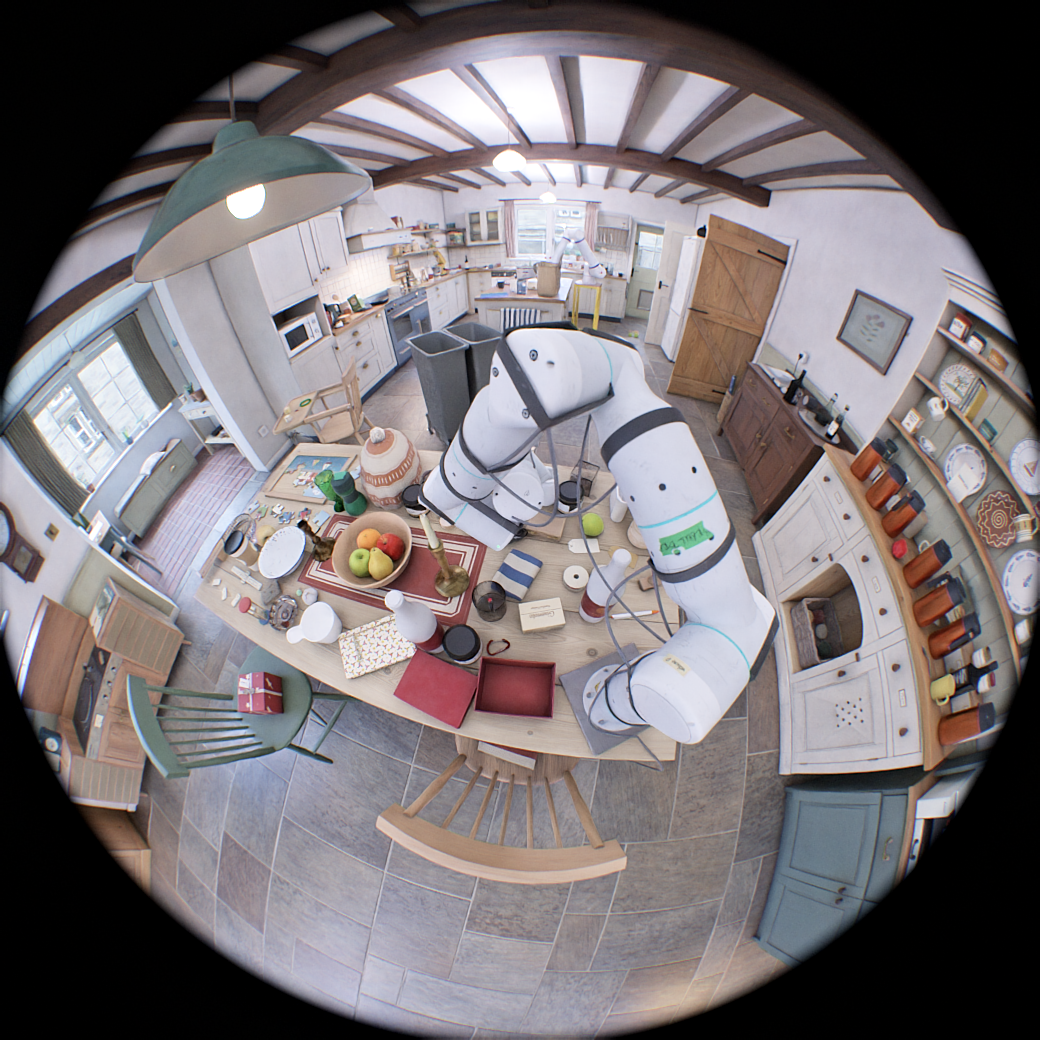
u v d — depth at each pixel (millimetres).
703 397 2864
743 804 757
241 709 645
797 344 1577
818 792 524
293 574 792
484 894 612
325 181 222
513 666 649
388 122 762
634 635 686
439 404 1814
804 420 1268
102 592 636
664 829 770
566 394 244
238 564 805
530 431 334
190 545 1730
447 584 759
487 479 444
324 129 582
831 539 983
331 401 2336
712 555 260
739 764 901
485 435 358
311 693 828
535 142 1446
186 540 1763
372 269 2810
